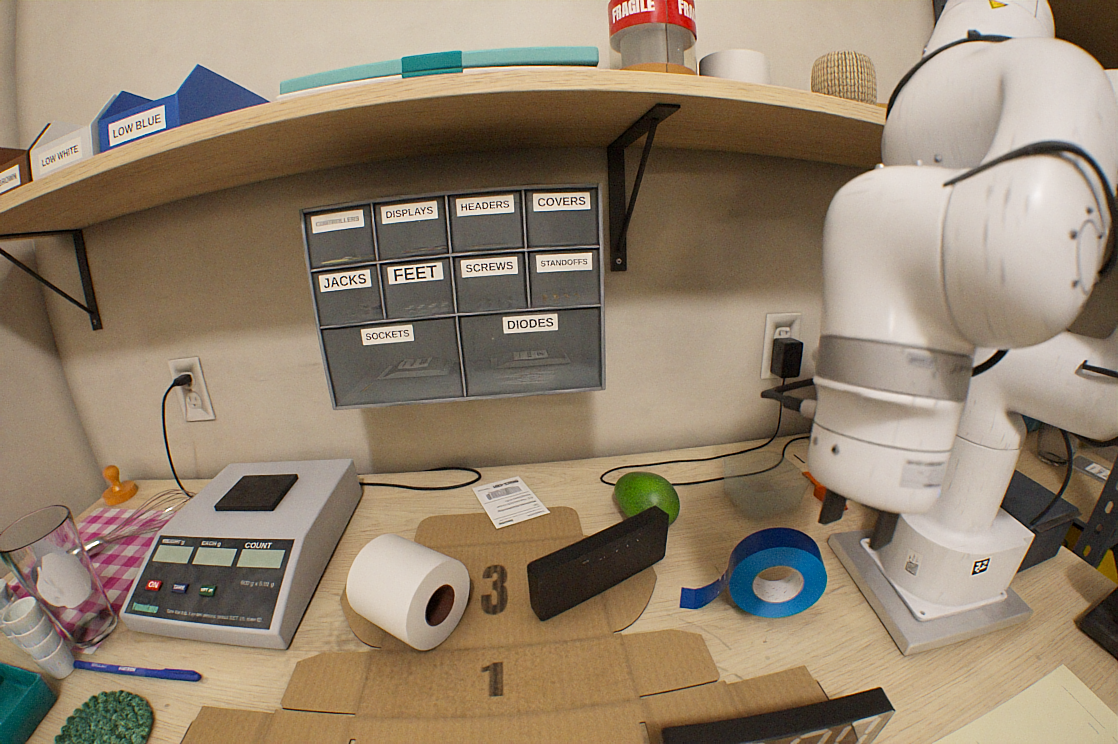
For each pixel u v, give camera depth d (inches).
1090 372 7.73
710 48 20.45
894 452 6.33
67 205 13.57
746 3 19.53
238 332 23.28
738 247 24.58
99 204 15.42
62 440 21.72
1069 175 3.39
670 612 15.58
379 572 13.77
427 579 13.49
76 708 8.81
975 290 4.52
